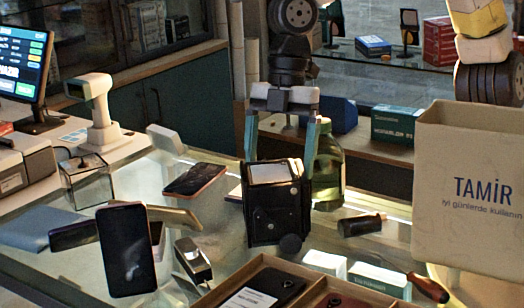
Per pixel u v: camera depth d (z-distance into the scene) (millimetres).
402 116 2681
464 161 981
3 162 1351
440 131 983
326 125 1195
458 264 1051
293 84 1142
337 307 964
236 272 1044
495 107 1038
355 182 2783
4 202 1360
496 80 1336
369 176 2730
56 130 1717
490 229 1002
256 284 1026
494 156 956
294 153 2923
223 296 1020
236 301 988
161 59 2621
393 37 6157
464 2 1274
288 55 1137
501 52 1316
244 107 3053
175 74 2629
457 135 971
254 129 1193
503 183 965
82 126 1733
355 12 7185
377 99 4659
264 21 3222
